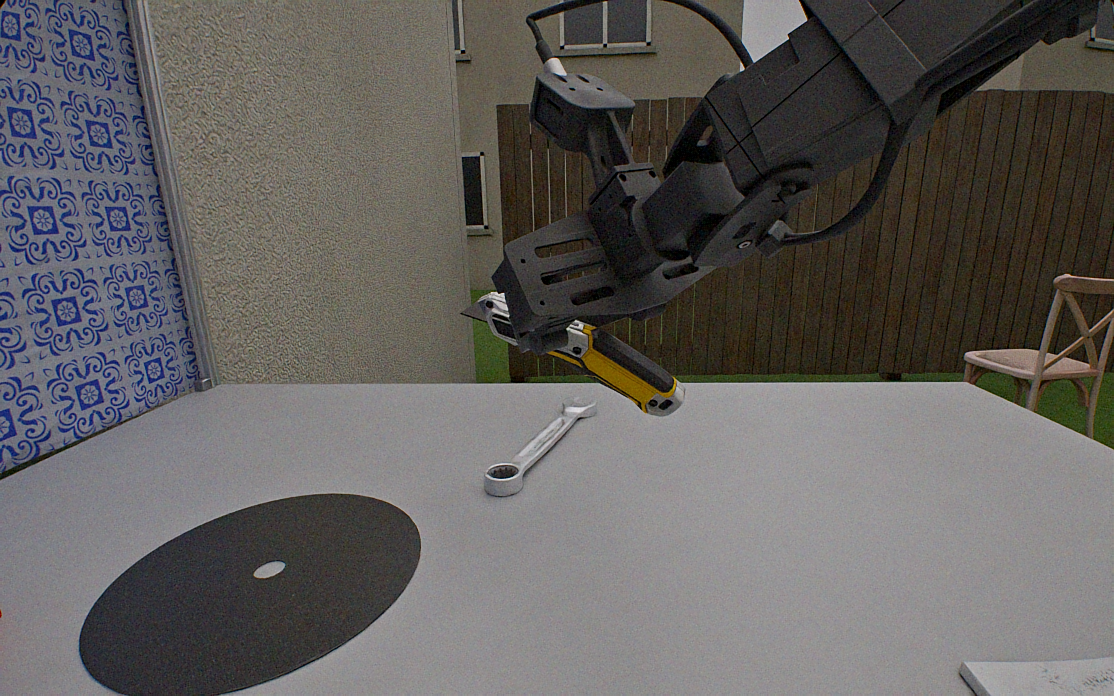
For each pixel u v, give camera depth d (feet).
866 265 10.938
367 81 5.833
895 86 0.545
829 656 1.026
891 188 10.509
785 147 0.632
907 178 10.438
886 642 1.054
